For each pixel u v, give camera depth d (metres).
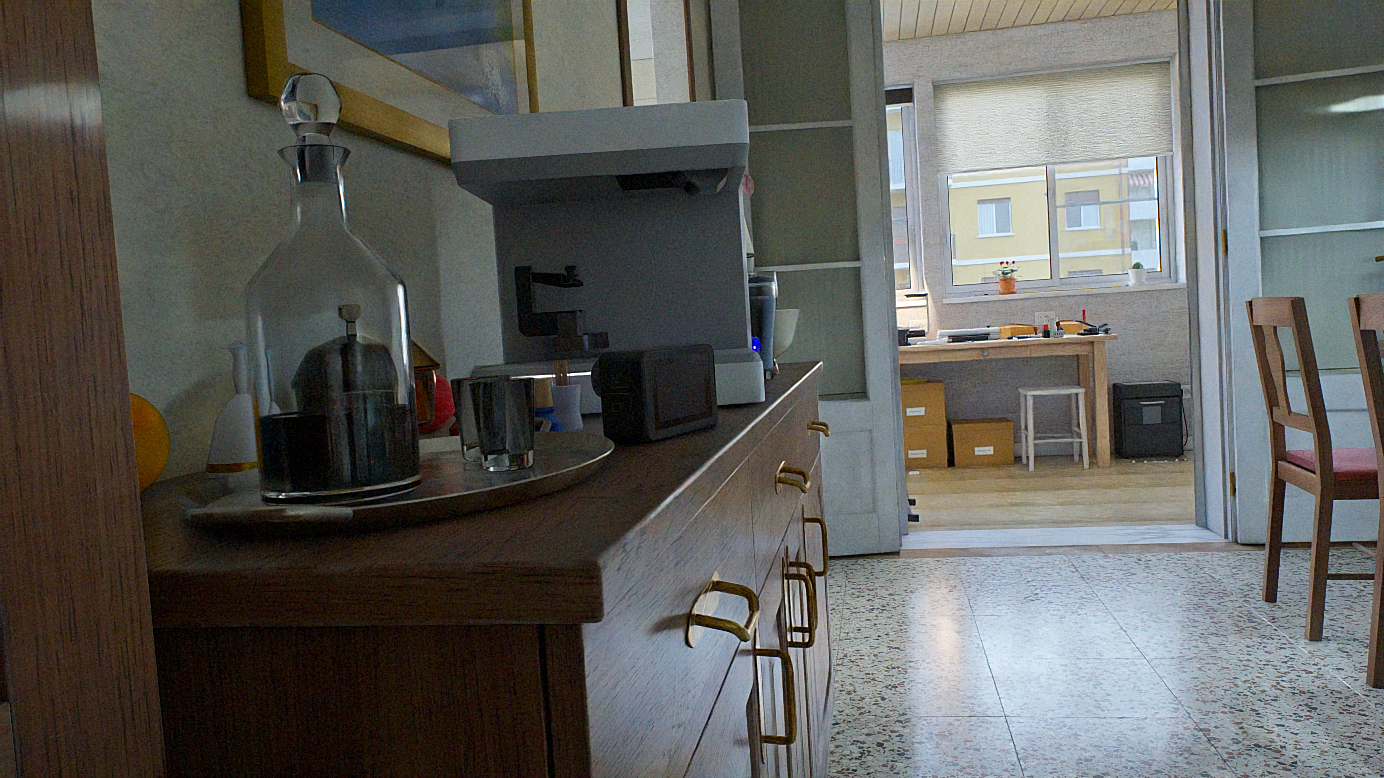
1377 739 2.118
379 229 1.228
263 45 0.970
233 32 0.963
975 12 5.809
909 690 2.560
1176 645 2.760
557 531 0.502
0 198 0.301
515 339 1.364
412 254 1.312
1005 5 5.727
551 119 1.131
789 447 1.479
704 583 0.751
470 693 0.460
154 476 0.705
